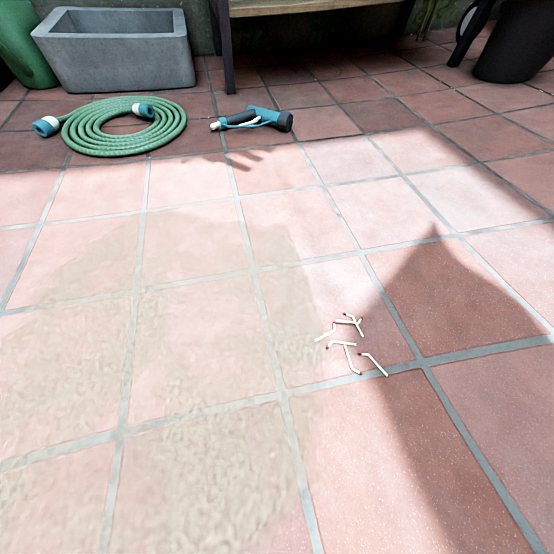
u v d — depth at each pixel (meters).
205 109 0.789
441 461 0.277
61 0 0.927
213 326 0.368
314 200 0.530
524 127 0.683
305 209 0.514
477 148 0.636
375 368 0.331
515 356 0.341
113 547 0.244
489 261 0.432
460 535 0.248
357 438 0.287
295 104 0.805
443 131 0.689
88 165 0.612
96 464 0.277
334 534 0.246
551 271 0.419
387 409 0.304
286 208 0.516
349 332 0.360
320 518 0.251
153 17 0.958
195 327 0.367
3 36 0.759
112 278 0.419
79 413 0.305
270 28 1.074
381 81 0.898
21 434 0.296
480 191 0.540
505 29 0.780
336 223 0.489
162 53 0.801
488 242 0.457
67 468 0.277
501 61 0.811
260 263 0.434
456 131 0.687
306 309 0.382
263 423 0.296
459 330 0.361
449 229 0.477
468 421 0.298
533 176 0.564
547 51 0.771
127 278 0.418
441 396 0.312
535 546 0.246
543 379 0.325
